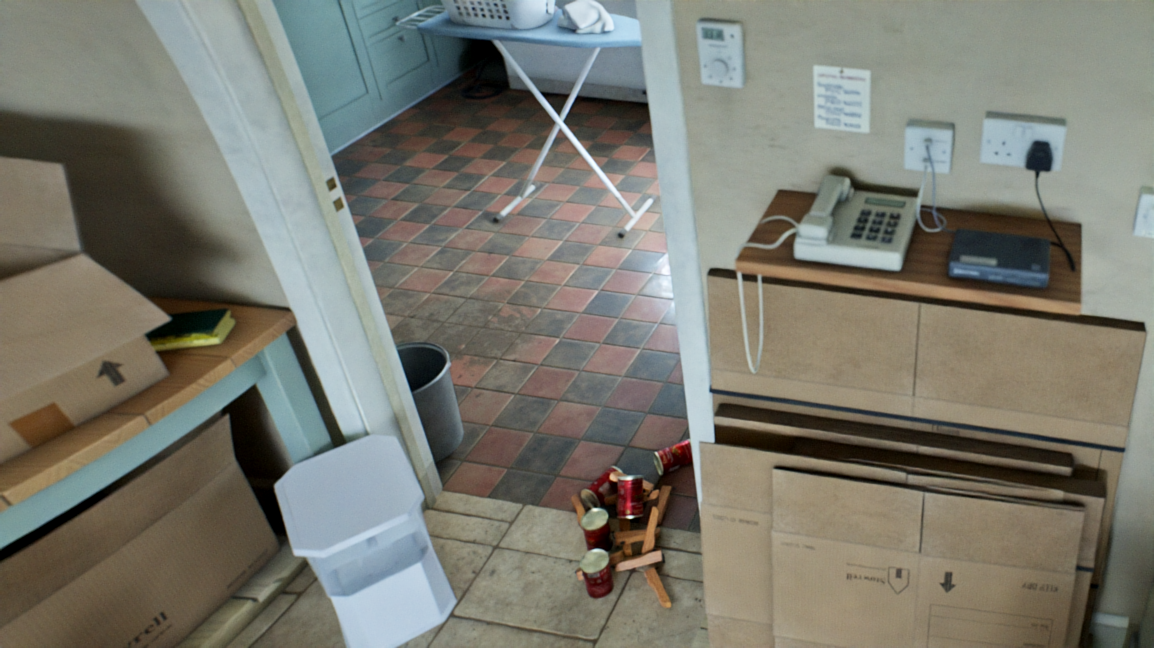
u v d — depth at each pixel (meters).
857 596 1.954
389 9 4.662
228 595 2.279
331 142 4.465
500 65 5.368
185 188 2.001
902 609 1.950
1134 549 2.120
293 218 2.018
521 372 3.151
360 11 4.468
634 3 4.762
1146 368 1.840
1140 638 2.218
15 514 1.751
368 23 4.540
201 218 2.042
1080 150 1.611
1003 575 1.877
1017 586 1.884
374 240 3.831
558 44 3.477
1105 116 1.570
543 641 2.285
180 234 2.077
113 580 2.039
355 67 4.488
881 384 1.893
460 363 3.179
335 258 2.154
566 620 2.338
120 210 2.061
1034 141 1.569
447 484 2.709
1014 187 1.672
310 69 4.219
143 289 2.186
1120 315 1.783
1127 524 2.081
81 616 2.011
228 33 1.824
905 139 1.615
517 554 2.505
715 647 2.124
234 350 2.003
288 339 2.211
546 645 2.276
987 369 1.836
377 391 2.355
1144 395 1.878
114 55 1.842
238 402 2.365
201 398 1.974
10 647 1.936
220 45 1.811
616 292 3.583
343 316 2.202
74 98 1.913
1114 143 1.594
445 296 3.511
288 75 1.962
